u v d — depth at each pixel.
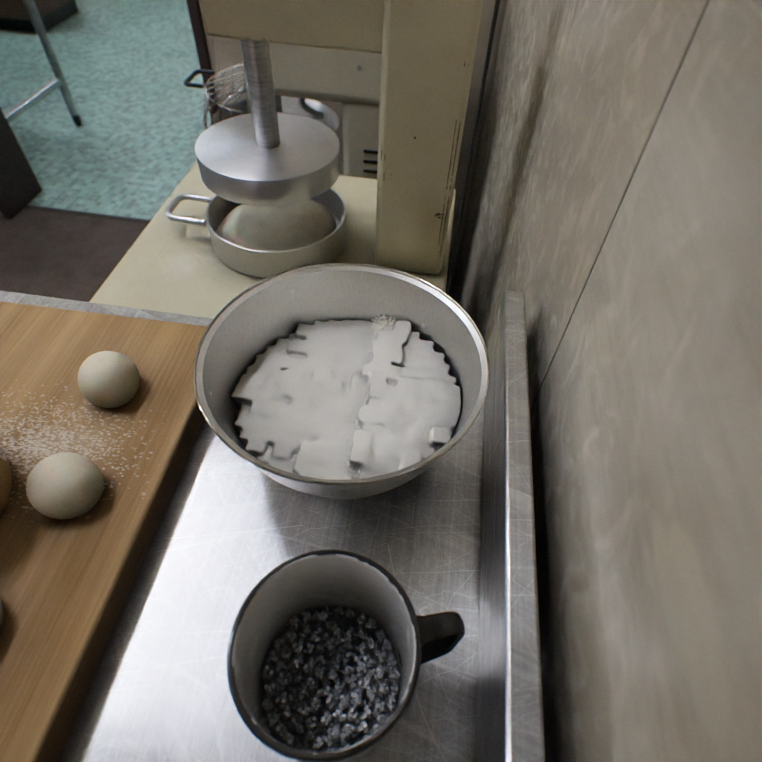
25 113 2.555
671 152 0.221
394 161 0.637
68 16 3.417
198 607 0.337
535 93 0.618
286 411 0.375
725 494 0.152
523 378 0.367
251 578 0.350
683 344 0.189
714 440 0.162
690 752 0.152
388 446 0.353
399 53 0.546
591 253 0.313
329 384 0.393
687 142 0.207
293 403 0.383
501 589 0.283
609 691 0.210
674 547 0.176
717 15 0.197
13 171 1.979
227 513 0.379
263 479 0.397
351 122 1.082
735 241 0.165
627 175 0.270
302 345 0.417
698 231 0.189
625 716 0.194
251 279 0.743
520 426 0.341
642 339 0.224
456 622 0.261
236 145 0.687
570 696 0.250
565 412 0.322
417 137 0.611
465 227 1.732
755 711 0.129
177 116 2.608
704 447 0.167
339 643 0.316
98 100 2.681
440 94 0.571
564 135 0.431
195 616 0.333
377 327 0.426
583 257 0.329
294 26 0.546
